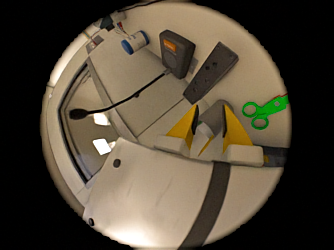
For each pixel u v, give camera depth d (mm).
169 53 159
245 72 77
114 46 301
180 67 179
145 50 291
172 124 284
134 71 291
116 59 297
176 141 54
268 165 83
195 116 73
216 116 163
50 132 341
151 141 286
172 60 176
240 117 154
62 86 329
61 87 330
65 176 325
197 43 107
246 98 108
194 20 61
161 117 285
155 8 62
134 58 292
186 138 59
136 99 290
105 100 288
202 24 61
